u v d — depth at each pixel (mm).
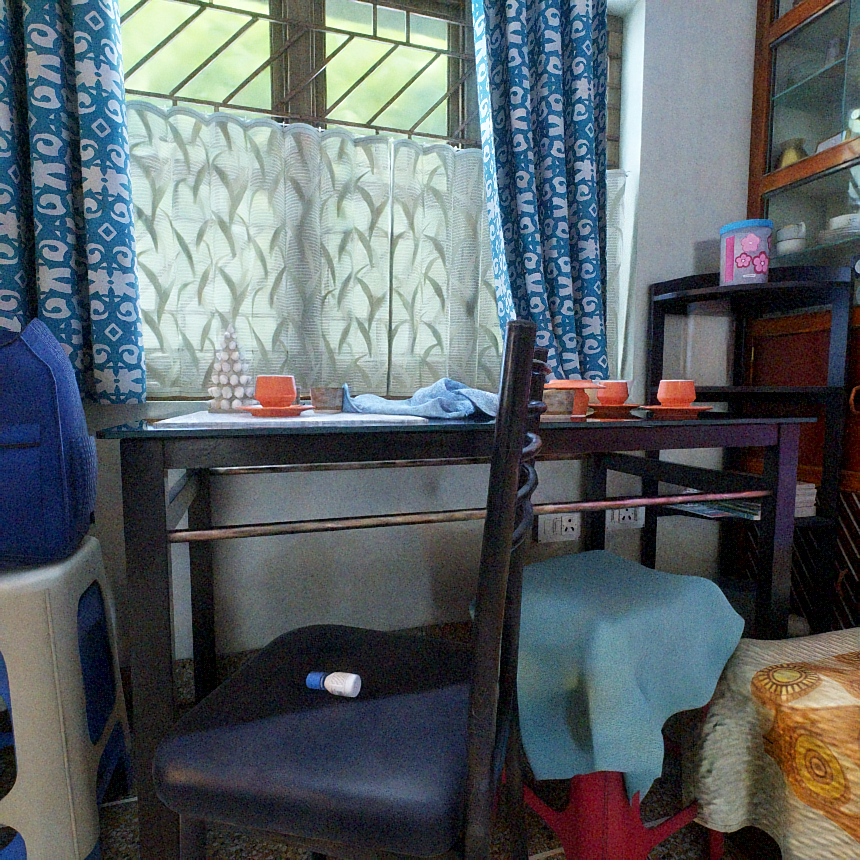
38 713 789
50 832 795
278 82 1442
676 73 1655
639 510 1693
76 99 1184
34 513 833
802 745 760
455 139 1559
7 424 823
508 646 749
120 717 1036
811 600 1604
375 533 1490
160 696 718
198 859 557
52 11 1043
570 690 820
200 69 1349
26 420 838
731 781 852
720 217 1748
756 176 1736
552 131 1386
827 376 1537
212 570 1290
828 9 1522
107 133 1087
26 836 785
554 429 867
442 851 480
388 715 609
